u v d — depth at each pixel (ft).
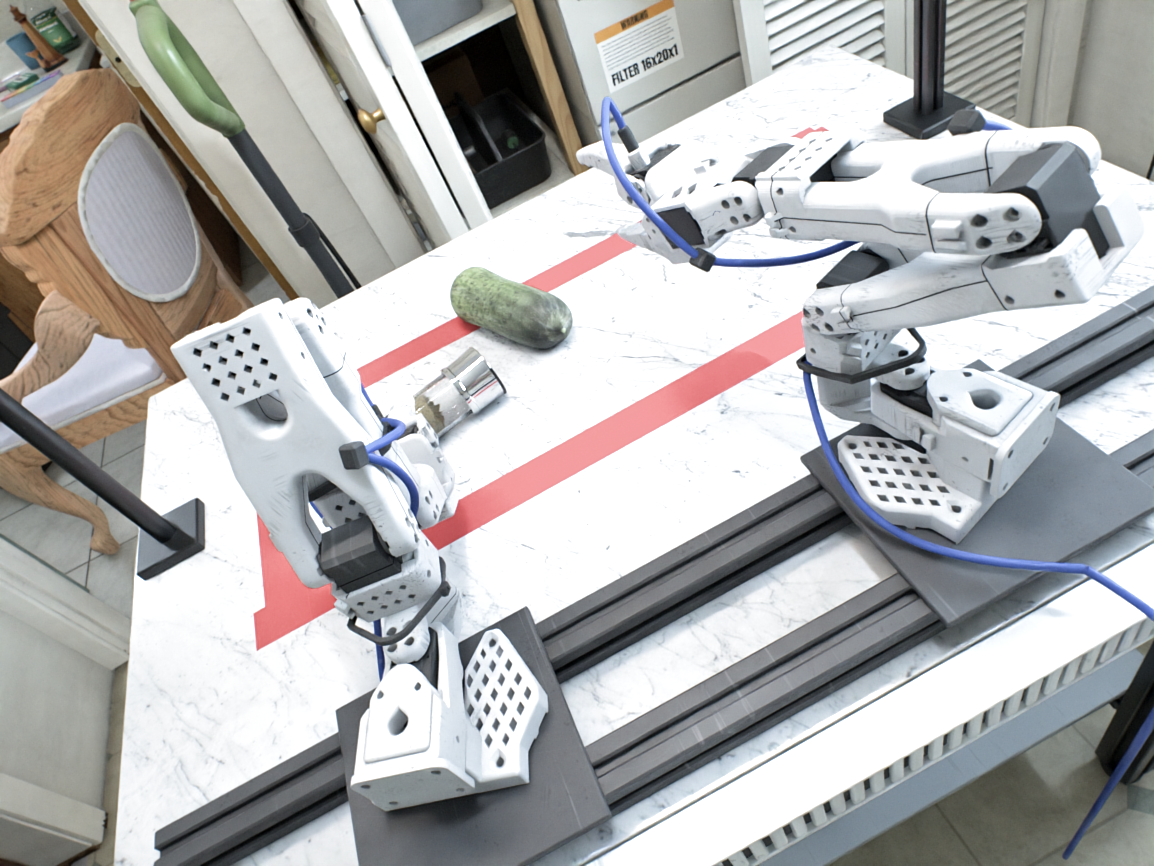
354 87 3.571
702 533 1.573
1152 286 1.624
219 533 2.199
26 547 7.066
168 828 1.513
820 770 1.315
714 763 1.367
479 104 6.193
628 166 1.531
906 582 1.371
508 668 1.442
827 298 1.250
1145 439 1.406
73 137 4.512
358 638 1.797
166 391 2.813
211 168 3.834
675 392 1.997
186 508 2.259
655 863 1.300
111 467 7.493
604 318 2.290
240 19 3.529
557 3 4.519
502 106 6.240
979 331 1.816
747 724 1.321
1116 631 1.311
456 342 2.446
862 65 2.779
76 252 4.597
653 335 2.171
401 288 2.768
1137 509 1.308
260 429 1.168
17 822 4.297
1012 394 1.261
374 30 2.901
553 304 2.173
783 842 1.359
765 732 1.374
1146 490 1.324
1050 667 1.307
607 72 4.871
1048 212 0.916
